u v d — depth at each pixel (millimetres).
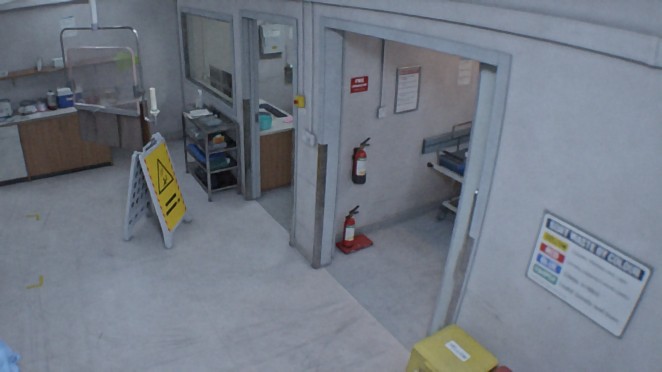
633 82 1278
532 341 1858
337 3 2959
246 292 3782
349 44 3646
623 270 1378
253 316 3497
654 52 1143
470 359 2029
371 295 3591
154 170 4402
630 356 1332
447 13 2086
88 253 4444
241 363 3042
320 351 3081
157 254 4387
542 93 1696
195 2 5802
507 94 1883
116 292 3863
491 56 1920
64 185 5943
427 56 4004
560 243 1682
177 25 6697
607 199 1448
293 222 4263
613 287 1423
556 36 1535
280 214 4958
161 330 3404
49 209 5336
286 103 7806
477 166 2317
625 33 1243
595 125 1468
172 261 4267
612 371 1411
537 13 1622
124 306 3686
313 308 3523
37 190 5836
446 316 2454
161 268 4171
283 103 7784
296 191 4129
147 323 3484
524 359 1906
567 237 1644
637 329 1310
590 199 1527
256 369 2979
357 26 2861
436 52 4031
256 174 5223
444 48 2199
